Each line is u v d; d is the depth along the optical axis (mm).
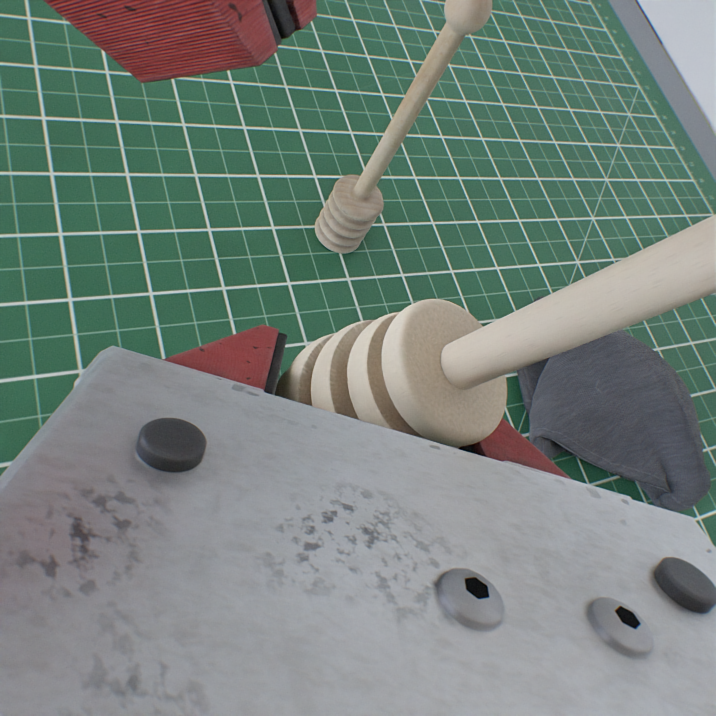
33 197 205
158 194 223
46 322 189
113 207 214
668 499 229
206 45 60
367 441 67
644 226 328
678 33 426
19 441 172
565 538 63
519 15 375
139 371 64
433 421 89
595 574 60
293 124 264
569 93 358
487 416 96
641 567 64
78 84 231
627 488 246
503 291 268
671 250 67
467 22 156
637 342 244
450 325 99
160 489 50
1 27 229
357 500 57
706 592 60
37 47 232
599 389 235
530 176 310
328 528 53
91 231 207
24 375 180
